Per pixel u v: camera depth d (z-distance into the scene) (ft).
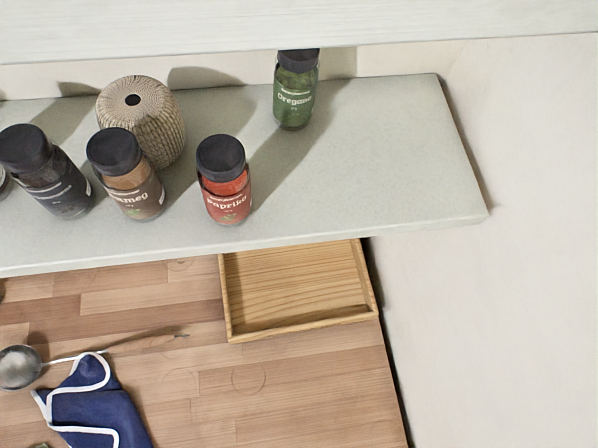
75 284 2.676
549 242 1.200
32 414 2.350
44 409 2.331
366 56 1.497
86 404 2.339
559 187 1.140
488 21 0.380
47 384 2.420
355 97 1.537
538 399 1.320
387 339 2.775
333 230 1.302
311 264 2.811
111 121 1.135
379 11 0.352
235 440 2.362
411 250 2.211
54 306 2.609
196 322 2.625
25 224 1.244
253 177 1.364
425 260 2.050
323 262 2.823
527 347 1.347
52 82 1.398
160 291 2.693
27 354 2.451
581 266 1.094
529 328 1.327
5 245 1.212
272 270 2.775
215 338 2.591
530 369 1.344
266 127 1.453
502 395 1.516
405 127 1.493
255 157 1.397
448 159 1.446
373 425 2.442
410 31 0.377
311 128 1.464
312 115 1.488
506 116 1.329
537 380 1.315
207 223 1.284
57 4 0.305
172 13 0.325
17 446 2.281
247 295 2.693
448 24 0.376
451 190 1.393
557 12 0.382
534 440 1.361
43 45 0.335
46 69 1.345
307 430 2.408
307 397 2.483
